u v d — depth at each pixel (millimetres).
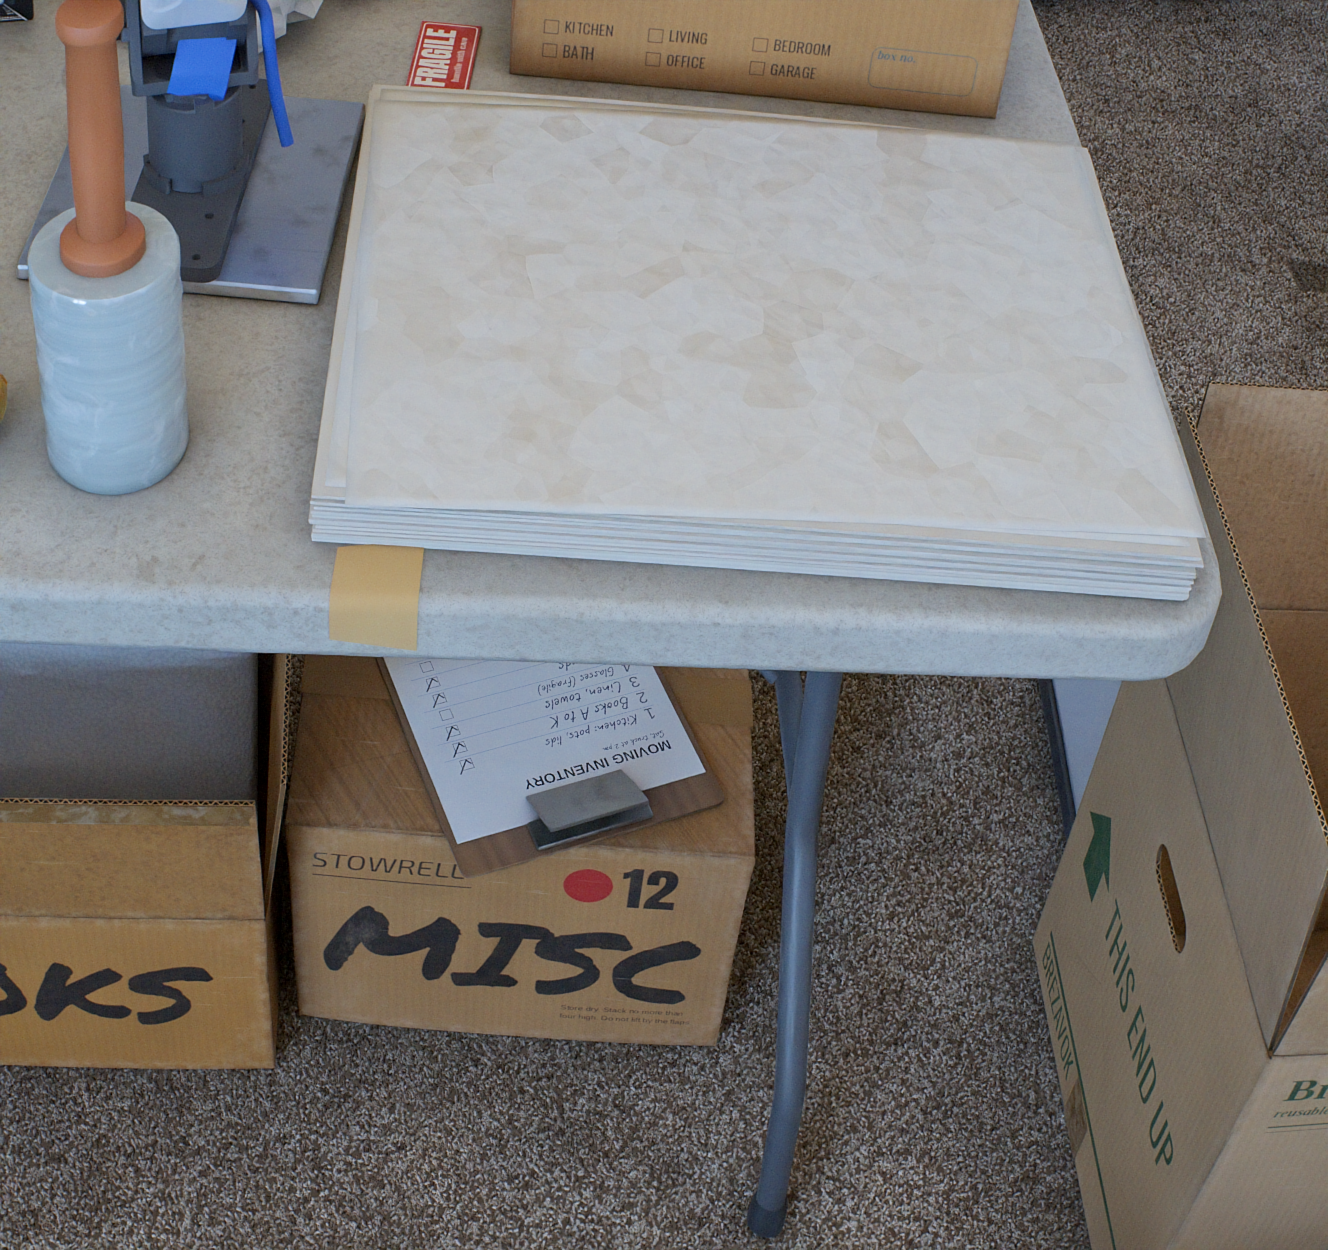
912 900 1956
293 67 1419
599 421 1154
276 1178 1693
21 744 1751
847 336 1227
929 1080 1832
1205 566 1185
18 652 1678
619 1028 1799
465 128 1327
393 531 1112
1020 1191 1760
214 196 1277
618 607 1115
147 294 1050
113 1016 1685
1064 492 1159
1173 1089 1549
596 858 1643
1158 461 1186
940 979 1900
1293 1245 1565
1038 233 1321
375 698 1708
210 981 1662
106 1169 1674
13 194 1296
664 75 1438
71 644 1105
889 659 1148
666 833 1651
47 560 1088
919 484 1149
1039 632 1143
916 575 1142
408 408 1144
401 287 1213
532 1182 1716
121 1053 1719
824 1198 1737
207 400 1184
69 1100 1709
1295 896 1303
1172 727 1580
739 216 1295
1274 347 2593
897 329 1237
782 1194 1662
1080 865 1795
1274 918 1348
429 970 1741
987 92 1452
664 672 1762
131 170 1305
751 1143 1767
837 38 1420
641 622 1118
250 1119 1721
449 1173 1713
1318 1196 1514
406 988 1758
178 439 1135
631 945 1720
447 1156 1727
